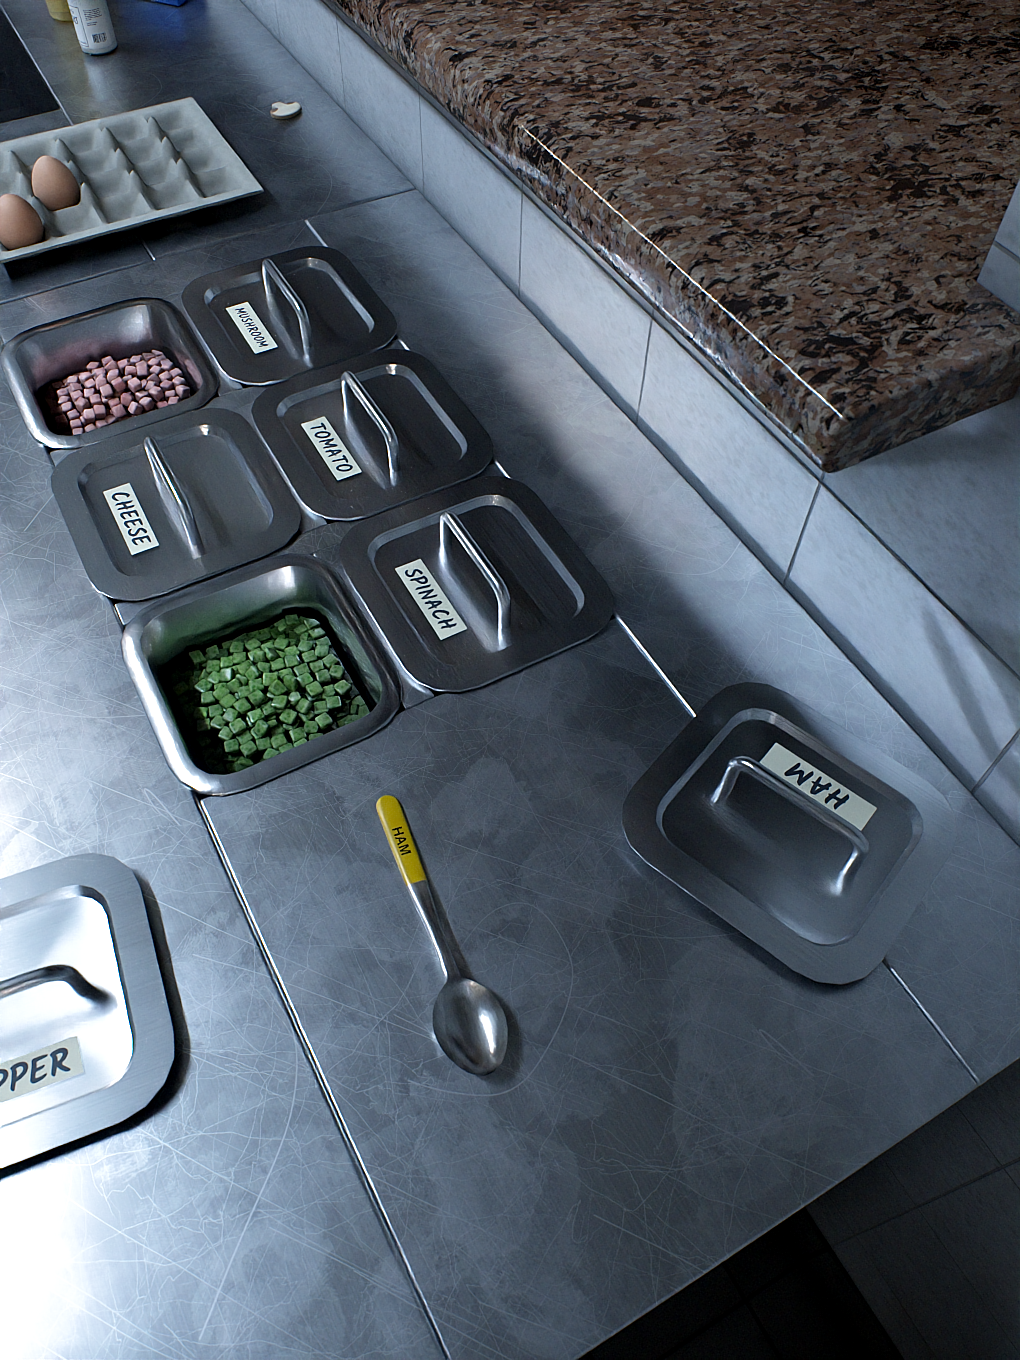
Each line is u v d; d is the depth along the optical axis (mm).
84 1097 532
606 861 628
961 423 554
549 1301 493
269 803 646
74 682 695
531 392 877
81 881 602
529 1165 528
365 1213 514
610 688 702
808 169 563
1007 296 496
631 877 622
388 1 680
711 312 498
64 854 622
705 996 581
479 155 918
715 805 650
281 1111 541
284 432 835
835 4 692
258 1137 533
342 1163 527
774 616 741
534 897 614
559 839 636
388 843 632
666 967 591
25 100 1156
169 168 1049
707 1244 509
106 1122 526
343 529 781
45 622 724
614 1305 493
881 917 600
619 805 650
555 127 583
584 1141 536
